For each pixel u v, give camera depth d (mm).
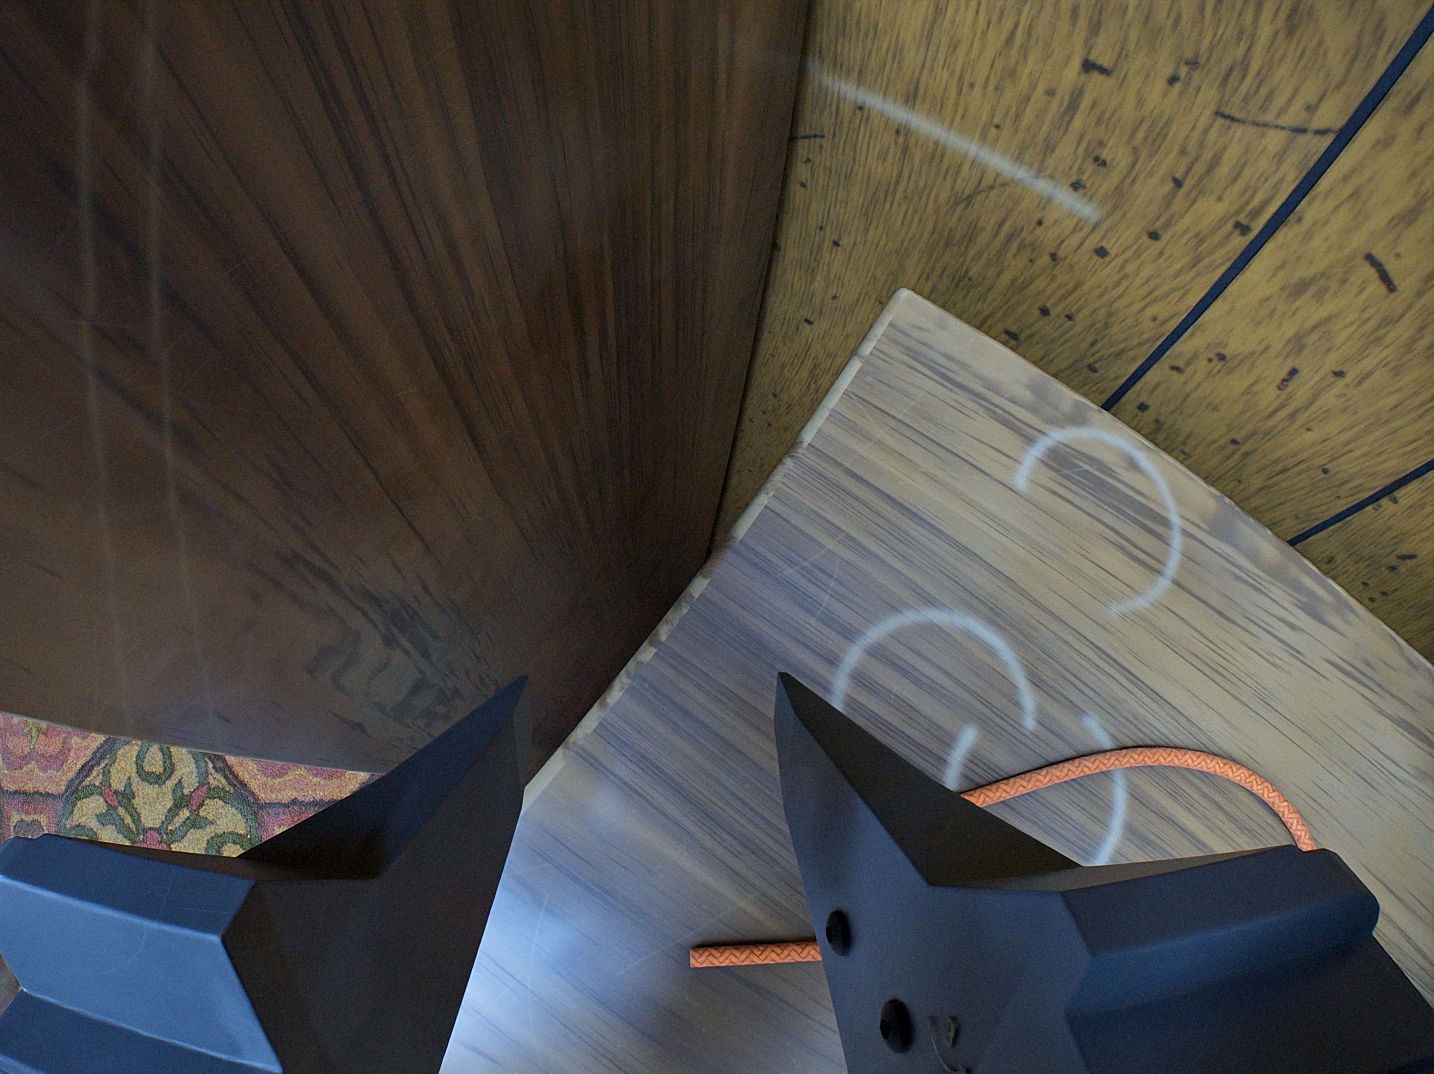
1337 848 140
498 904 191
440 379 168
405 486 182
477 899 93
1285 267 155
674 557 563
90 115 75
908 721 192
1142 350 219
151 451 112
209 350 110
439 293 149
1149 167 172
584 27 134
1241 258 167
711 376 351
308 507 155
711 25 168
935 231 258
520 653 362
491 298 165
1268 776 156
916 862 61
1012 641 194
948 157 228
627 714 208
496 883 100
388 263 132
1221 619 180
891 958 64
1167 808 162
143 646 135
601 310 213
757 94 213
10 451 90
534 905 189
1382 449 157
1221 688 172
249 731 189
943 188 240
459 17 109
